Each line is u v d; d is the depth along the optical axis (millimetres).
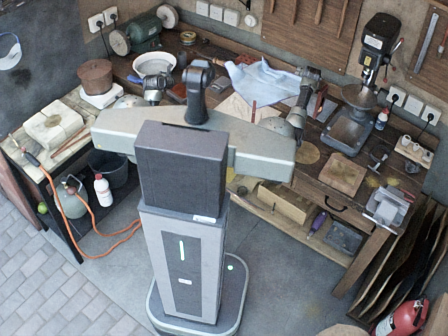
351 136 1688
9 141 1749
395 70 1622
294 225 2146
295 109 1577
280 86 1929
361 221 1596
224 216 1070
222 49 2175
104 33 2011
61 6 1660
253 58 2051
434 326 1010
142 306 2045
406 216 1443
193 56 2127
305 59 1923
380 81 1714
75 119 1760
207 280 1347
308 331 1964
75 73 1984
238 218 2457
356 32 1633
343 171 1539
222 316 1771
